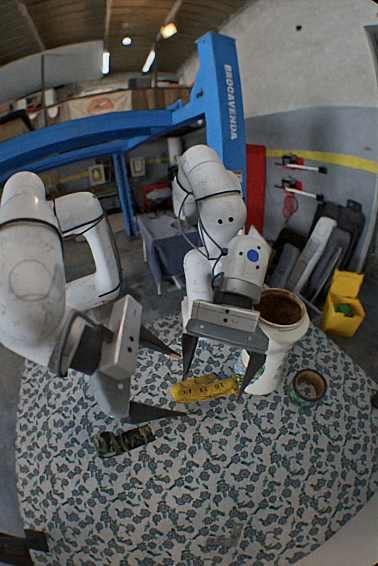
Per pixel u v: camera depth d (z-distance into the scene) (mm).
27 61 1447
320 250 1767
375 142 1045
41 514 156
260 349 280
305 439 318
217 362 550
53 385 488
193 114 958
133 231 4120
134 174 5318
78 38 1490
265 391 419
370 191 1362
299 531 132
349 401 359
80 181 5092
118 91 2776
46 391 466
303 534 121
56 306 143
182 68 3626
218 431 380
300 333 314
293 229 2723
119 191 3529
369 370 1138
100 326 169
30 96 2721
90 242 380
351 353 1333
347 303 1571
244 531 167
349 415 328
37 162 1834
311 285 1971
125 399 184
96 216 346
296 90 1544
